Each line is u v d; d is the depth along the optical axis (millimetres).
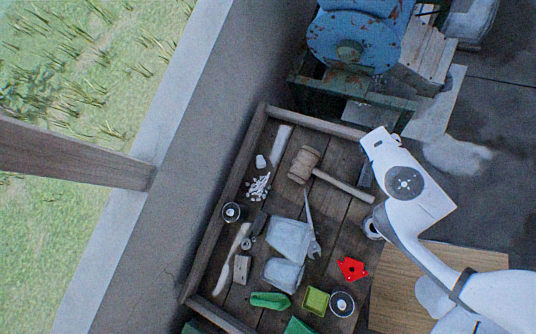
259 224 1075
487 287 434
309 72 1794
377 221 581
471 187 1559
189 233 1081
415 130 1363
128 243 786
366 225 917
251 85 1129
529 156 1505
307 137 1131
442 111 1343
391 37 842
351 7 808
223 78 932
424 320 1016
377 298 1077
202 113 893
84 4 2868
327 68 1138
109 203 827
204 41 842
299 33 1410
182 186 930
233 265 1116
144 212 802
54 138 526
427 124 1352
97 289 775
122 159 689
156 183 807
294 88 1238
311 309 979
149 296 973
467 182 1570
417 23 1041
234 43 922
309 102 1576
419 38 1044
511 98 1588
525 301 395
